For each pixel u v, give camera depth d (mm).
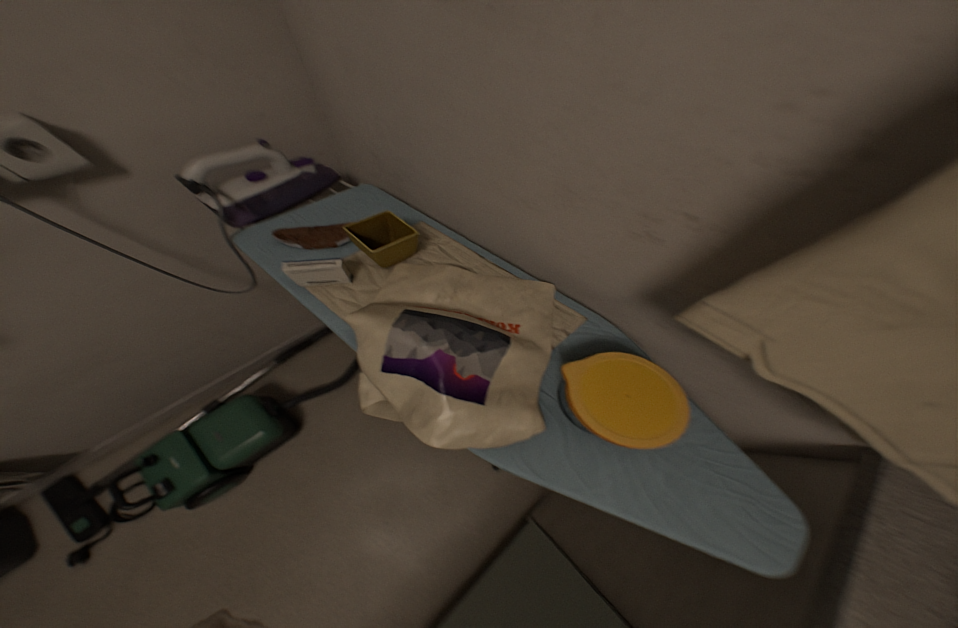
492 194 495
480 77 355
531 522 888
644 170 313
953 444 206
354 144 672
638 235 375
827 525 373
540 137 362
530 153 388
